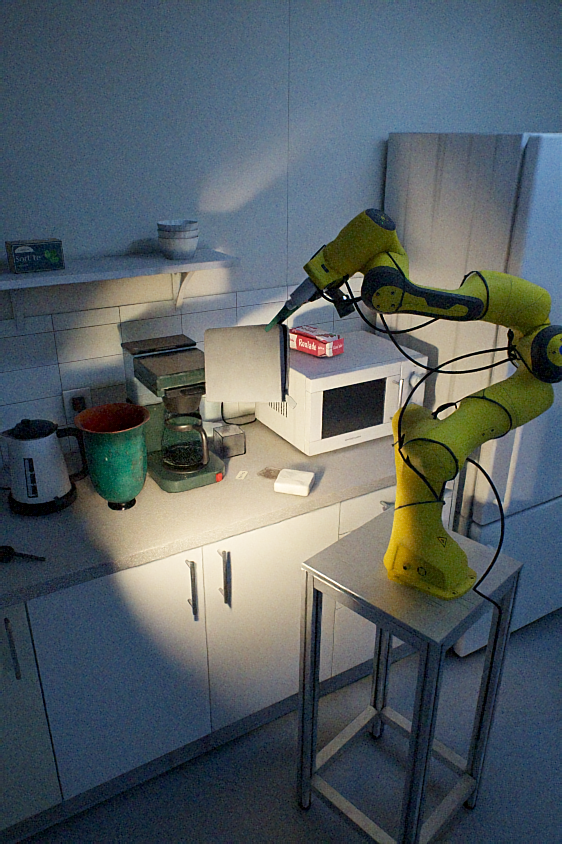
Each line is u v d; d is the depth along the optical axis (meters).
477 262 1.991
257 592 1.890
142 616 1.706
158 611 1.727
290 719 2.235
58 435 1.731
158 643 1.766
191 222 1.902
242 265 2.144
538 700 2.318
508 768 2.067
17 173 1.715
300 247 2.232
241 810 1.933
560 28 2.473
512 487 2.111
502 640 1.666
